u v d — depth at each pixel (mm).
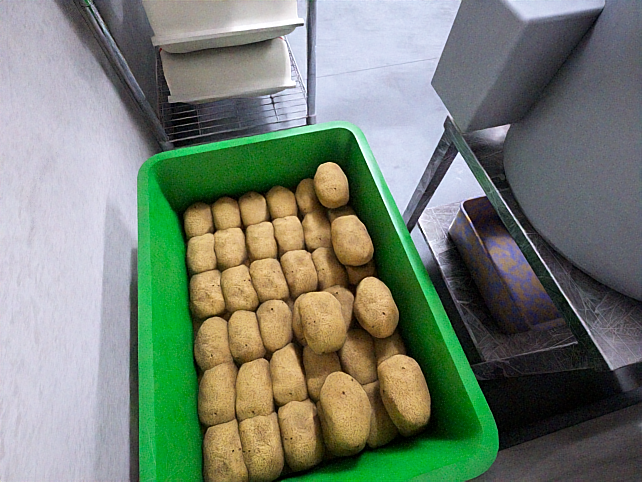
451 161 593
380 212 514
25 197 358
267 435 430
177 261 536
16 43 403
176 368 435
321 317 448
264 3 697
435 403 451
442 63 447
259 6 697
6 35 388
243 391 454
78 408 365
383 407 446
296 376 465
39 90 428
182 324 490
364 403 406
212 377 463
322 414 445
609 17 306
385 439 438
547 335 665
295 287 535
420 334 457
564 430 607
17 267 326
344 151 610
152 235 472
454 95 438
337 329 444
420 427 410
